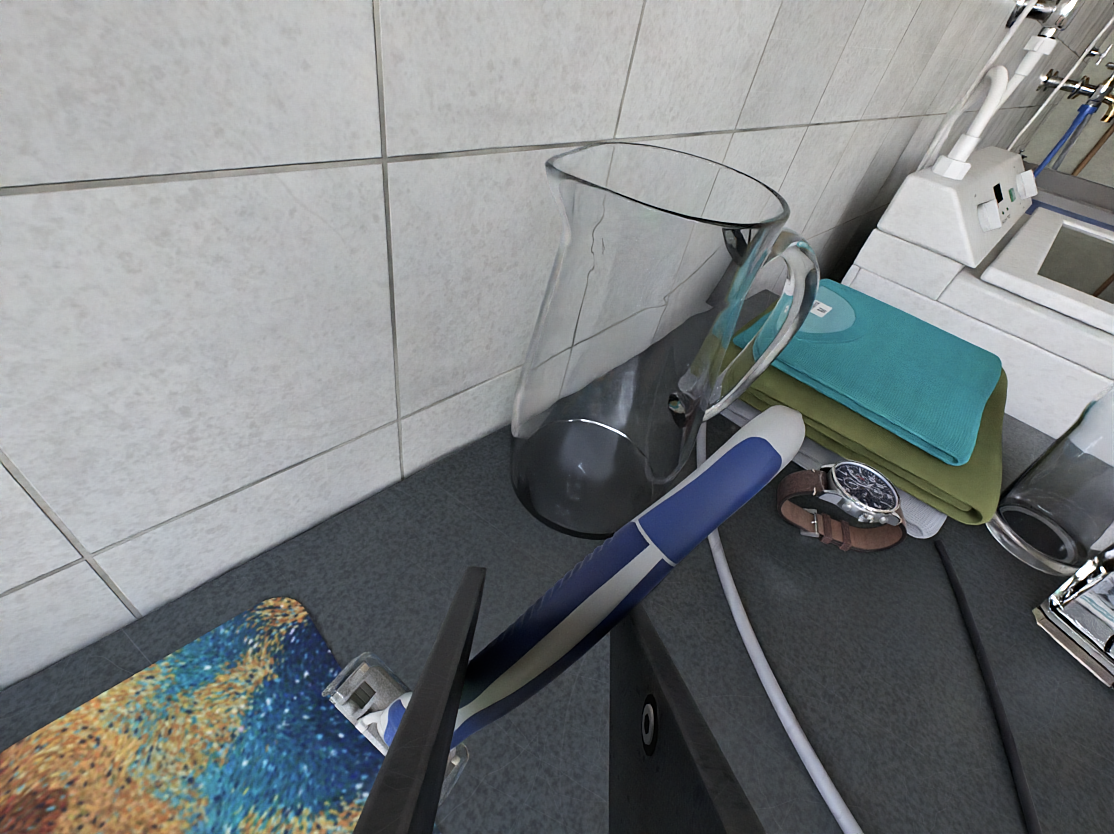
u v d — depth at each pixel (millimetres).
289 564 275
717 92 340
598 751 235
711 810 53
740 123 385
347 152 191
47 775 195
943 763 257
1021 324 577
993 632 322
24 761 197
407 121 201
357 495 316
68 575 210
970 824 239
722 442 415
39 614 211
